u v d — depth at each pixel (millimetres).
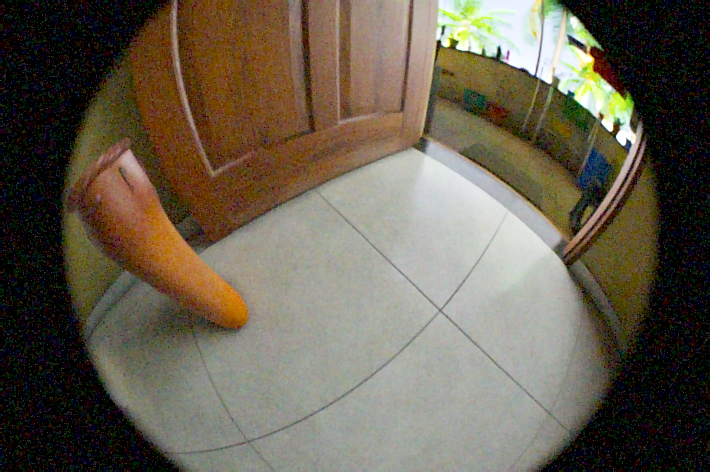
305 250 530
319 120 528
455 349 354
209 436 138
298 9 223
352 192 692
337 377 322
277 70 336
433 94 916
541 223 631
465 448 167
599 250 297
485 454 131
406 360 347
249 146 439
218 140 358
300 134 525
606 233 254
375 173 775
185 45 124
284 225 587
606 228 250
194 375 251
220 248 518
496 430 178
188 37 112
